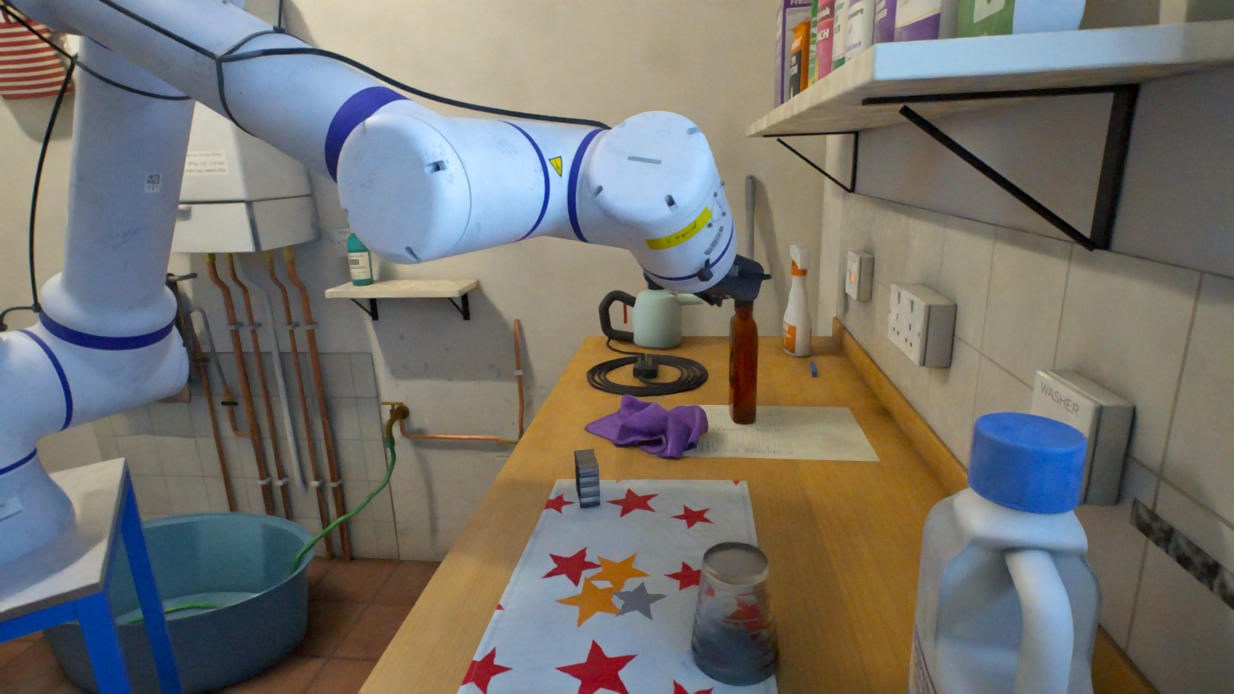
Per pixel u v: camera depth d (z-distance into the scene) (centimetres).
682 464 94.4
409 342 204.4
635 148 50.2
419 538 223.7
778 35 135.9
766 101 172.7
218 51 49.6
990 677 39.7
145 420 223.6
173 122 82.1
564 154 53.1
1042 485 36.6
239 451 222.3
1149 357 47.6
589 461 83.0
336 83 47.4
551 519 80.9
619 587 67.5
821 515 80.0
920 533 75.6
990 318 73.2
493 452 211.2
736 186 179.4
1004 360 69.9
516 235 51.0
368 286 189.2
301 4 181.1
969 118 81.3
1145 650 48.3
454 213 41.6
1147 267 47.9
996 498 38.2
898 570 69.1
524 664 57.8
